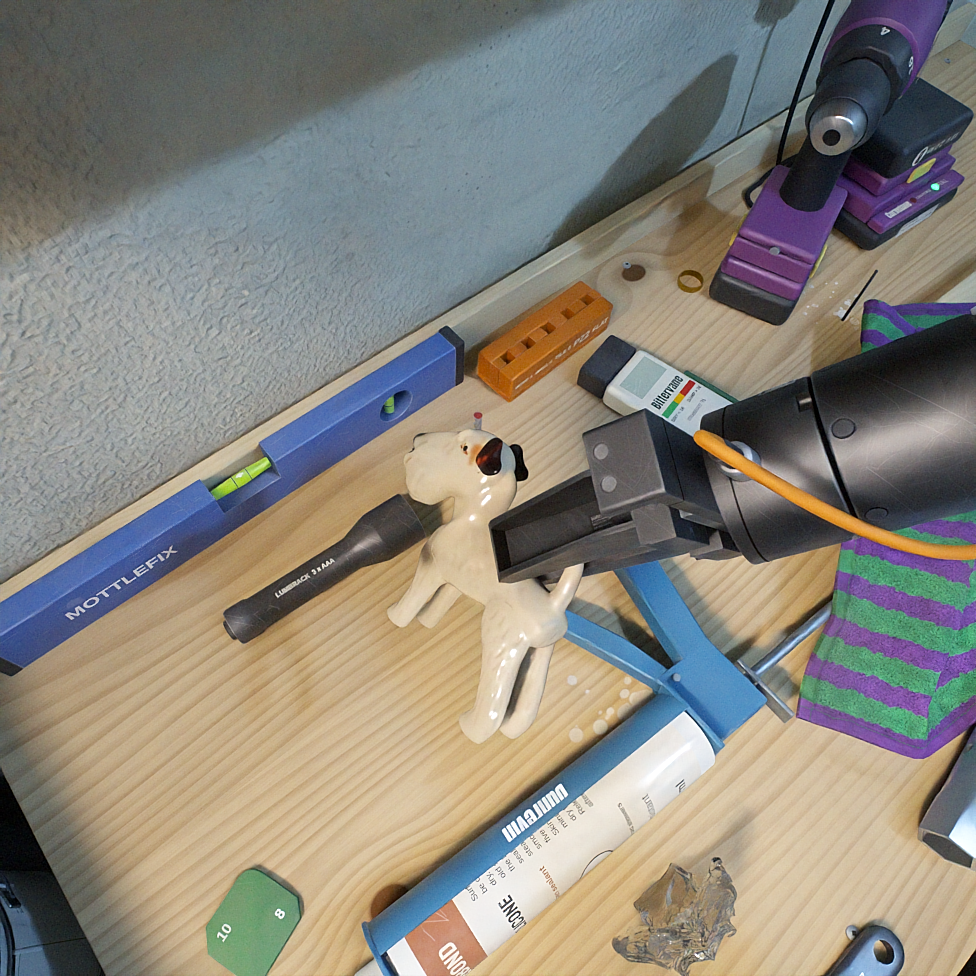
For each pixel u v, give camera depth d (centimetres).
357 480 55.3
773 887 42.5
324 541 52.8
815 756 46.3
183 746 45.6
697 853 43.3
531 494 55.1
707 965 40.5
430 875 39.3
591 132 58.3
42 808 43.6
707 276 66.8
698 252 68.3
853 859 43.4
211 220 40.6
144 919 40.9
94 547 46.7
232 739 45.9
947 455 19.5
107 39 30.6
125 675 47.7
